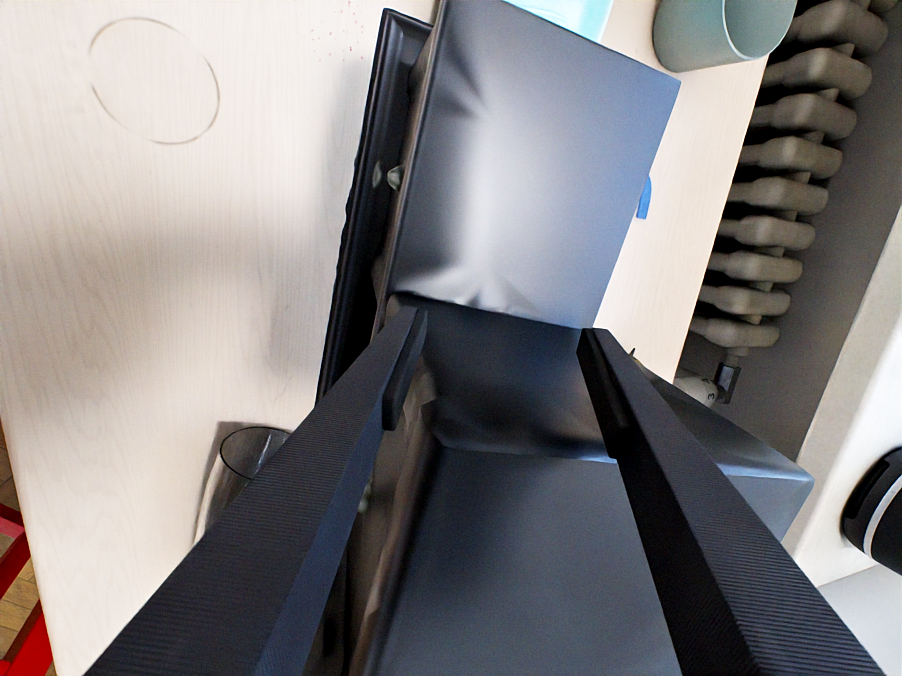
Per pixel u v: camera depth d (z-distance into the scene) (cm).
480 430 7.0
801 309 60.1
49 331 28.5
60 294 28.1
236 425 35.1
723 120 43.3
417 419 7.5
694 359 75.8
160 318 30.6
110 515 33.7
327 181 31.8
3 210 25.8
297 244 32.4
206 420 34.1
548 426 7.7
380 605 7.8
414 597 7.5
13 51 23.8
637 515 5.6
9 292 27.1
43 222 26.6
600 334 8.5
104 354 30.1
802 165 50.0
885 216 51.7
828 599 44.6
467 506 7.0
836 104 48.9
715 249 72.1
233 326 32.6
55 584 33.9
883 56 51.9
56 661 36.2
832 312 56.7
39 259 27.1
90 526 33.4
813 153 49.5
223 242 30.6
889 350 35.2
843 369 38.0
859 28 46.1
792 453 61.1
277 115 29.3
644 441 5.6
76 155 26.2
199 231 29.8
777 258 53.8
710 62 35.1
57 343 28.9
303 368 35.6
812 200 52.1
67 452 31.2
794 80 48.4
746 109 43.9
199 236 29.9
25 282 27.2
